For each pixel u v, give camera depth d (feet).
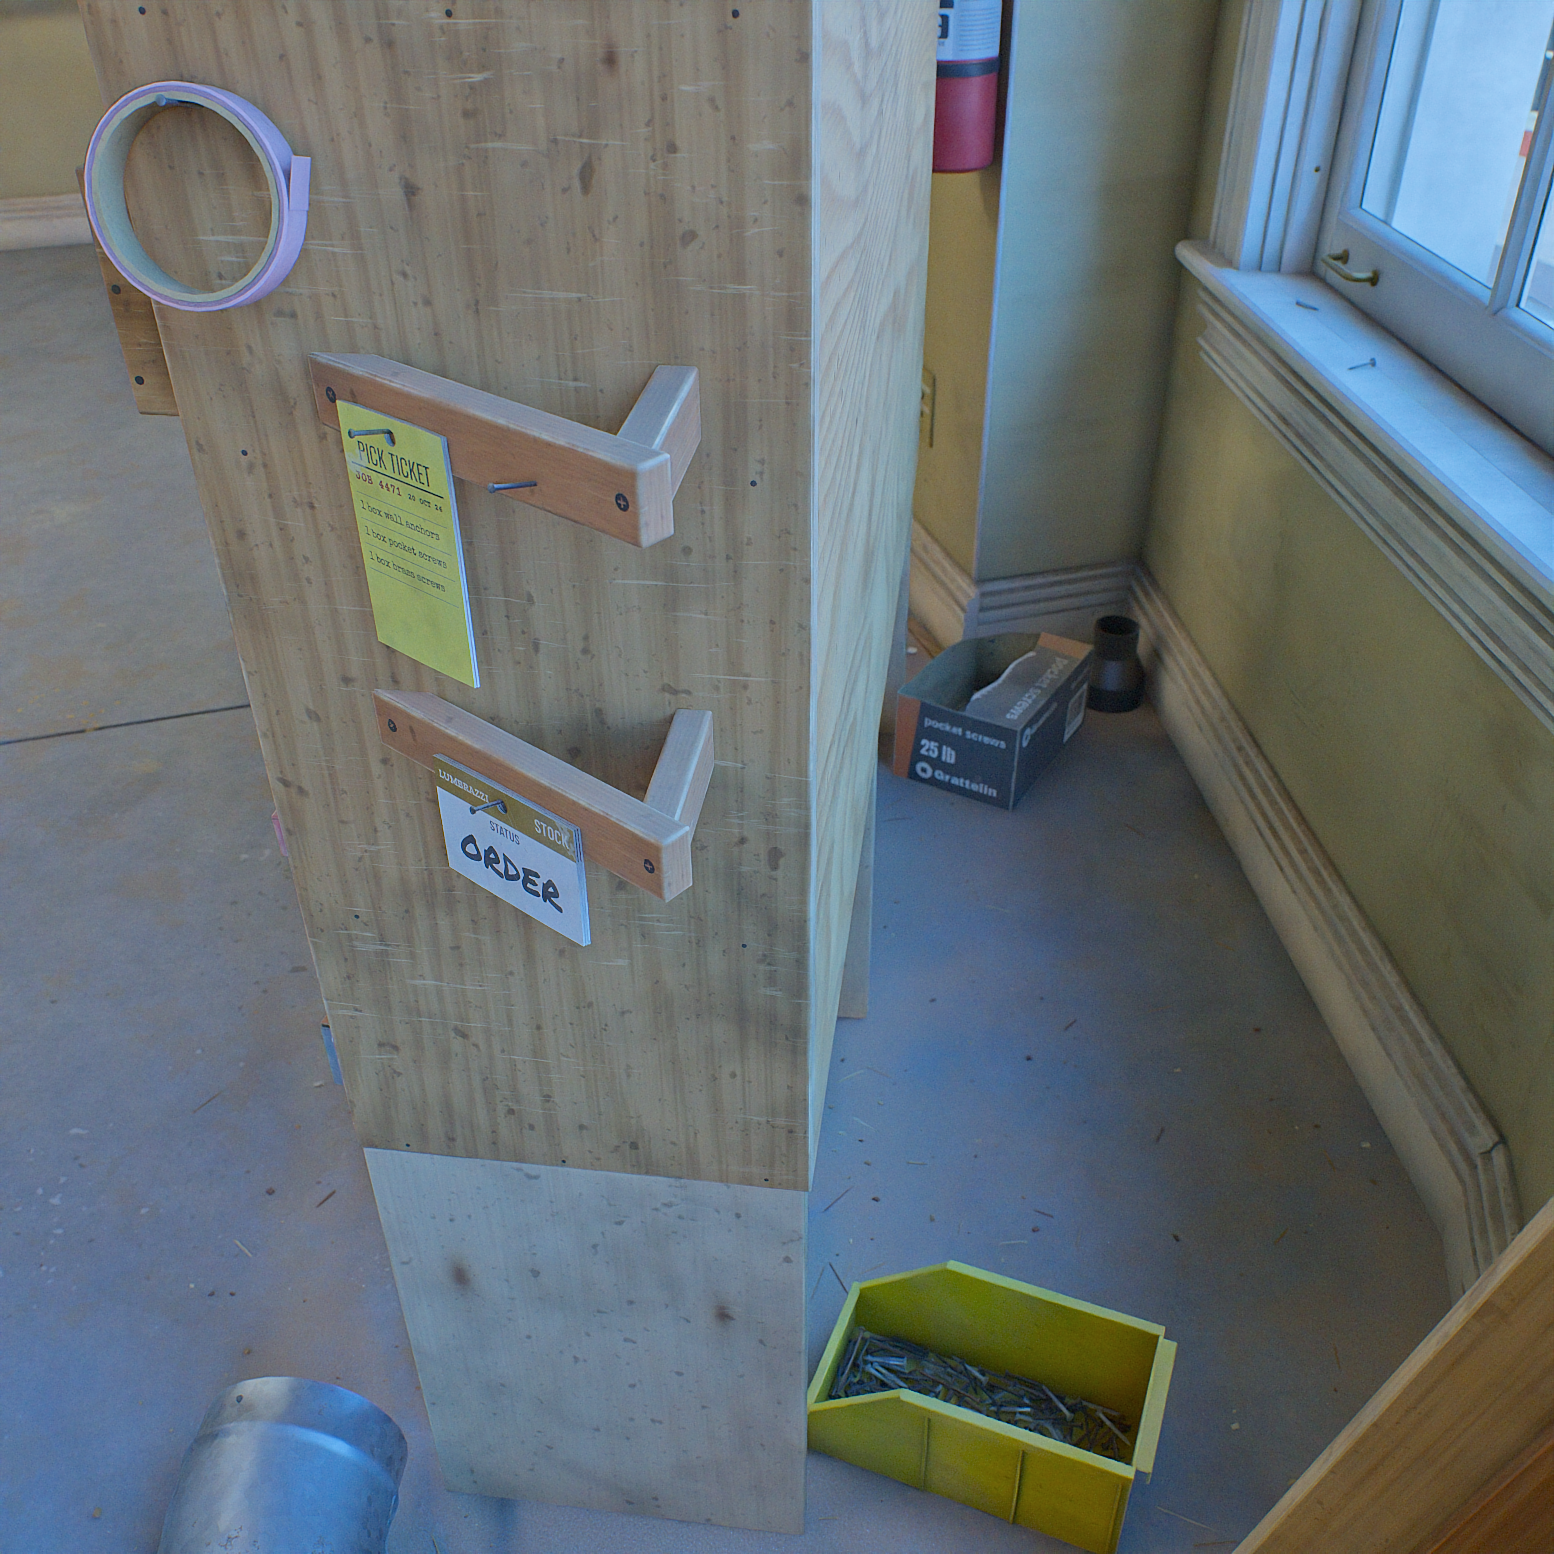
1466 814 4.591
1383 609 5.064
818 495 2.332
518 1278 3.476
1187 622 7.033
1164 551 7.312
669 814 2.265
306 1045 5.464
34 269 13.807
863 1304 4.373
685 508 2.306
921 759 6.731
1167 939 5.904
